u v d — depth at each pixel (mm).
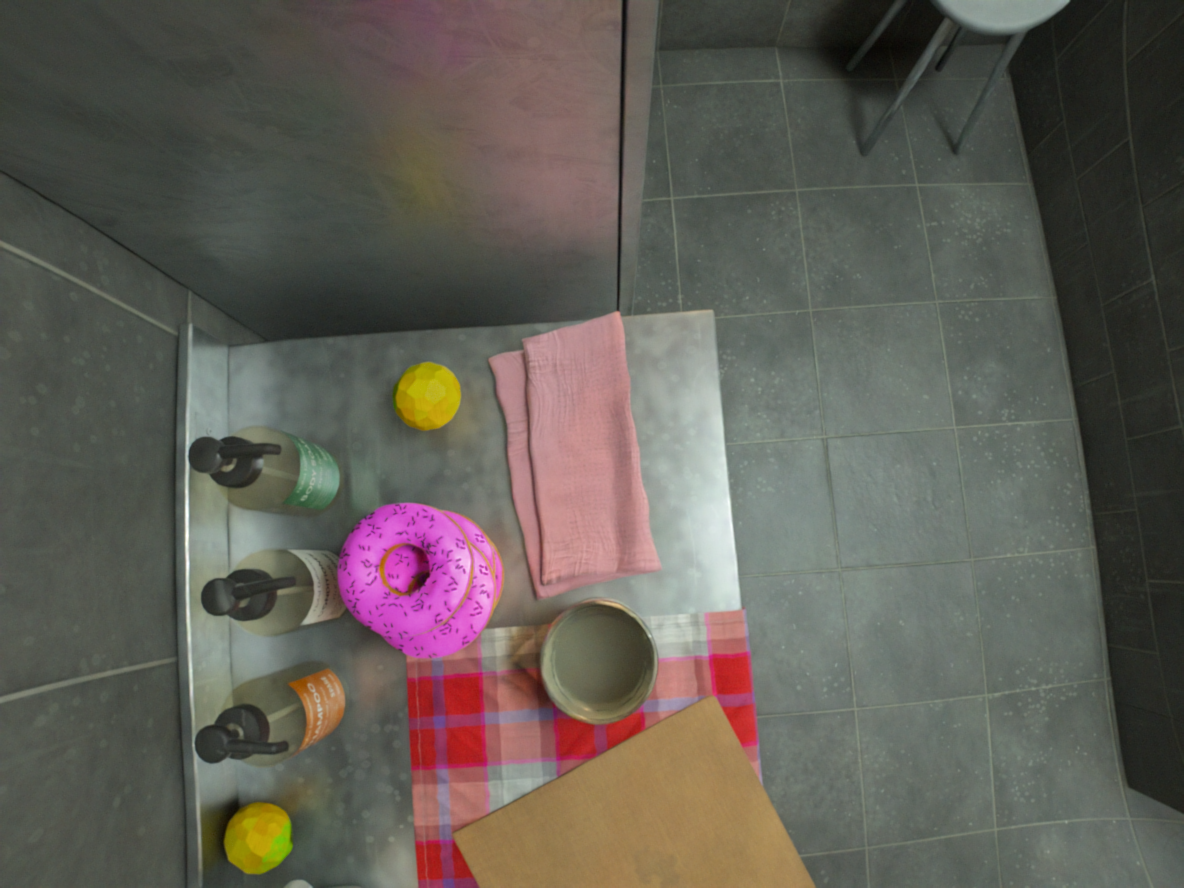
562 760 640
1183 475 1241
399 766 641
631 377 687
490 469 676
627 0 348
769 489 1526
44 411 456
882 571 1502
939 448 1536
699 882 620
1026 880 1415
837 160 1625
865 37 1633
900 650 1481
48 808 445
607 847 624
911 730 1459
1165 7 1278
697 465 676
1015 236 1600
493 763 640
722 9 1528
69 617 465
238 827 575
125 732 510
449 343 693
